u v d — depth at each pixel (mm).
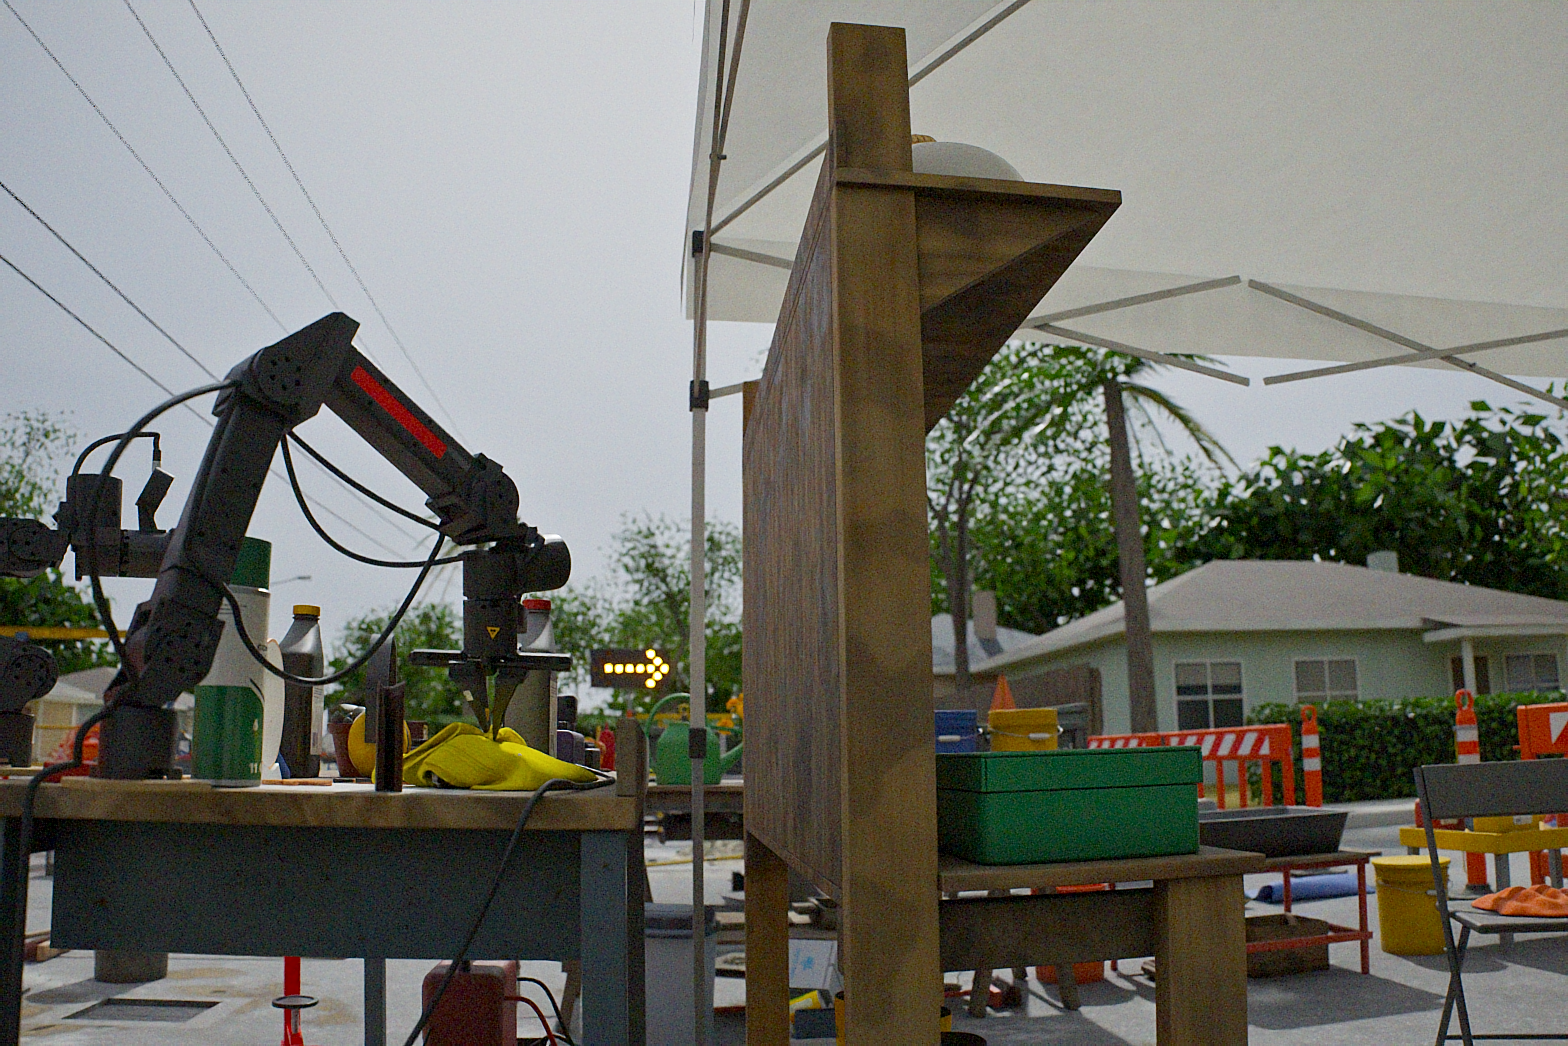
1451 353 2922
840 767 1071
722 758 3542
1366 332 2945
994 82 2369
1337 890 5579
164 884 963
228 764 943
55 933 939
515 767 1059
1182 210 2670
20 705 1041
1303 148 2493
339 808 904
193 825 978
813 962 3278
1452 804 2566
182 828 975
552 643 1384
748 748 2144
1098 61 2309
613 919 929
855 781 1031
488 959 994
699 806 2410
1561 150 2548
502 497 1089
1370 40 2238
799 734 1379
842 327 1116
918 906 1016
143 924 953
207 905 966
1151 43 2265
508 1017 1951
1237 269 2875
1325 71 2308
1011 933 1061
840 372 1107
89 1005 3273
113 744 780
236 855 978
